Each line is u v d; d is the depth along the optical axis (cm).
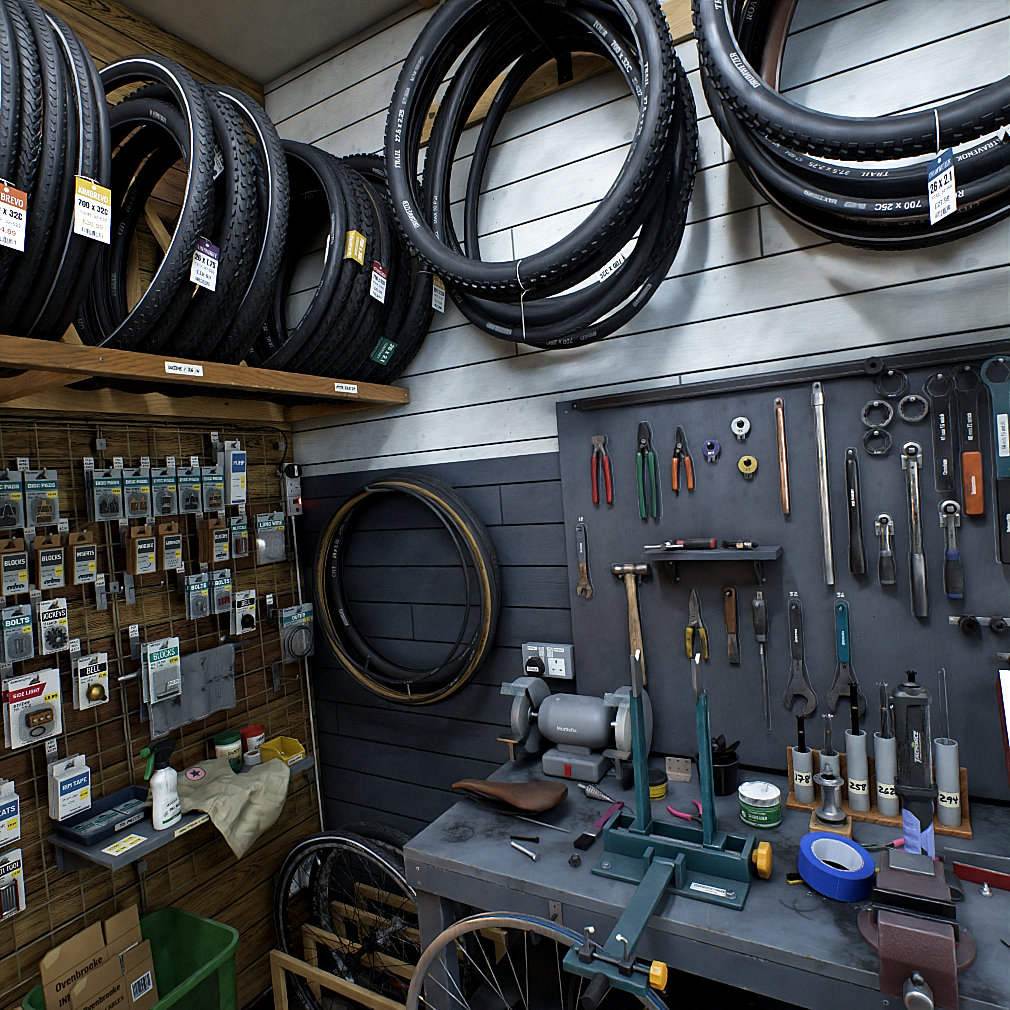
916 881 93.9
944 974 81.7
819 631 146.0
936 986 82.2
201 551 188.6
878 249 121.2
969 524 130.7
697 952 105.1
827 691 145.9
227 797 164.3
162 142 158.3
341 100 209.1
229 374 146.4
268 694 215.0
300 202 195.9
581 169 169.7
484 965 176.4
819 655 146.3
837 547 143.1
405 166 159.1
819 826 123.5
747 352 151.9
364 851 176.8
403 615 209.0
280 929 197.6
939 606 134.1
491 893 125.0
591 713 158.2
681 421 158.7
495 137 181.8
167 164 168.0
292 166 179.9
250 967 203.0
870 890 108.5
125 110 143.6
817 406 141.1
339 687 225.5
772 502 149.4
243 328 142.6
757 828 131.6
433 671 184.7
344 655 202.0
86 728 162.3
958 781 124.3
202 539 188.0
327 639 208.7
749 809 132.3
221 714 199.6
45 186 101.6
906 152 98.1
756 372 151.2
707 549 152.7
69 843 149.0
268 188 139.0
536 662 178.1
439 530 199.8
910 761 107.5
